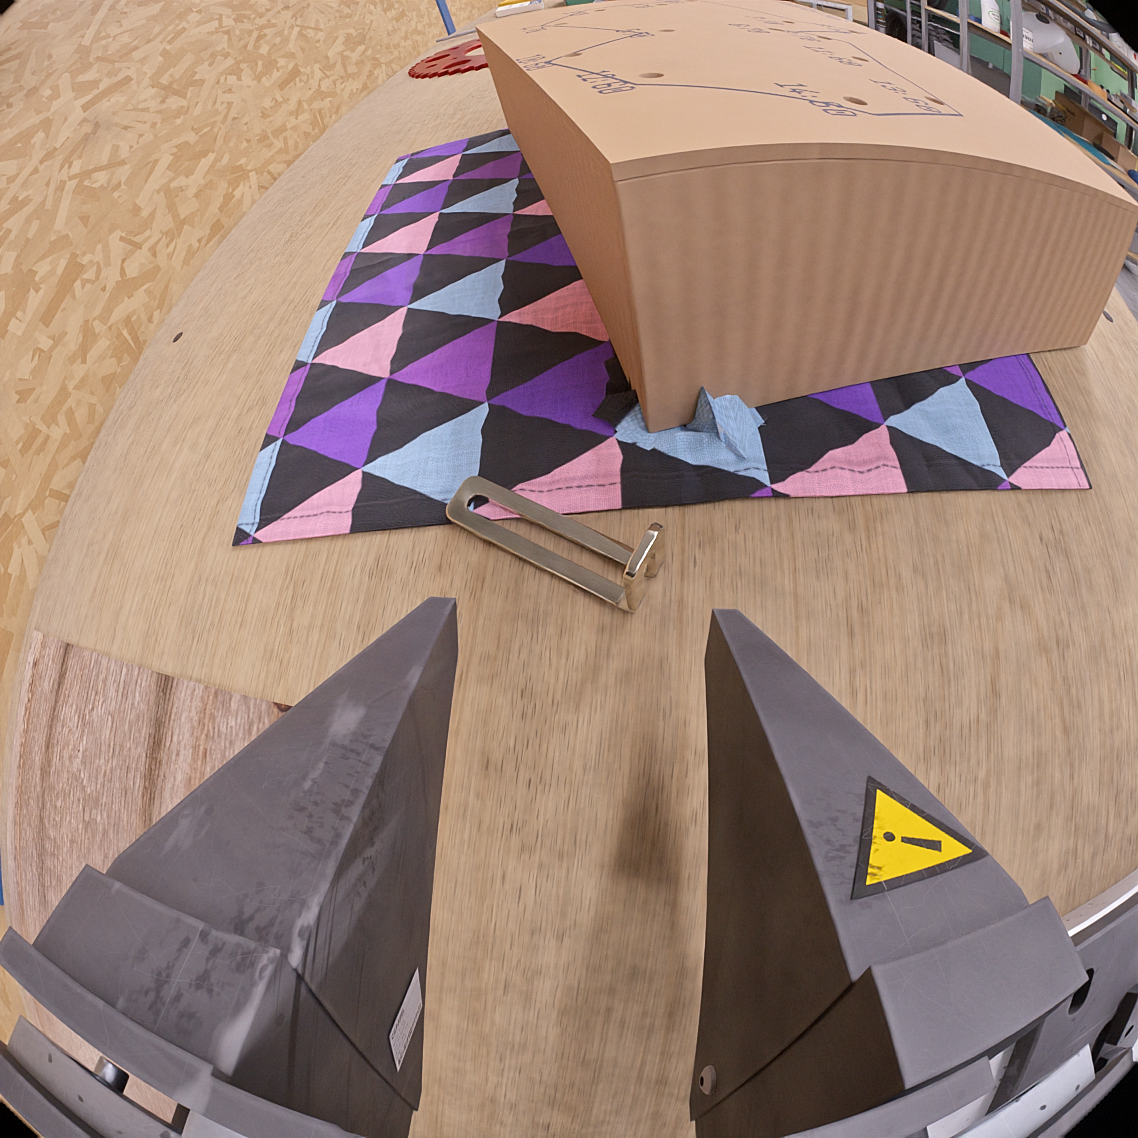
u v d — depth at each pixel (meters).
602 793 0.119
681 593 0.136
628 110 0.092
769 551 0.135
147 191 0.236
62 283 0.195
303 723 0.065
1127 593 0.100
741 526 0.140
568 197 0.148
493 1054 0.094
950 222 0.092
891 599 0.123
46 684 0.171
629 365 0.149
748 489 0.140
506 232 0.218
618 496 0.148
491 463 0.163
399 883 0.064
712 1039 0.059
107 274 0.228
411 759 0.073
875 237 0.098
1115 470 0.115
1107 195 0.065
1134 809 0.073
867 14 1.539
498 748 0.129
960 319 0.124
